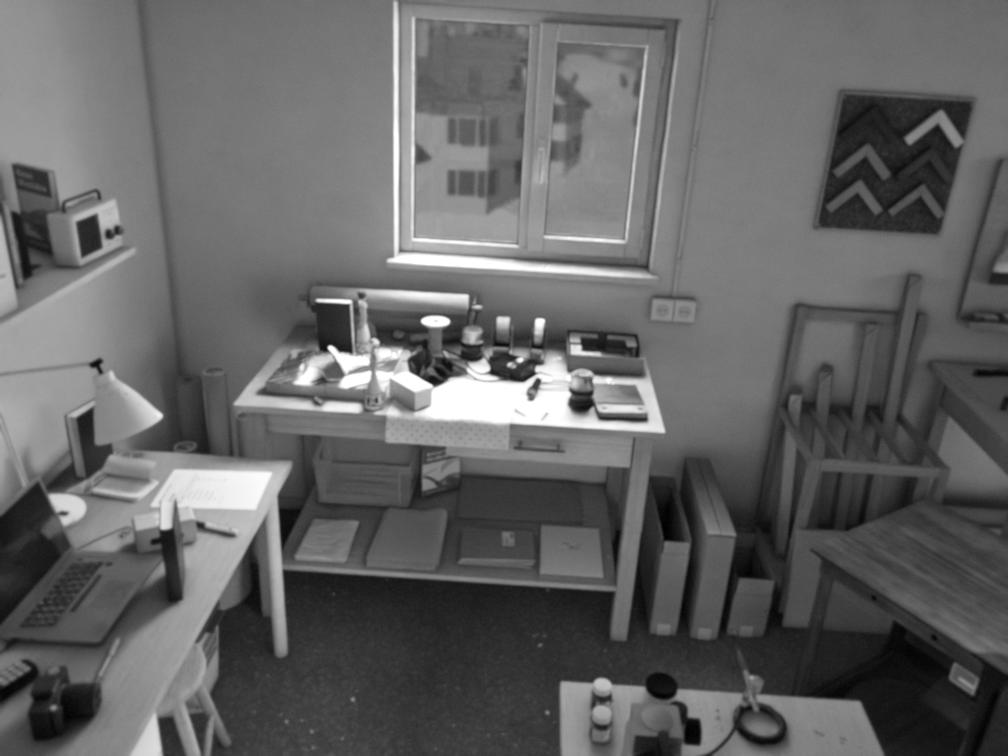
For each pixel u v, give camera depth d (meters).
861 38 2.958
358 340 3.135
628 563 2.989
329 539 3.172
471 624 3.166
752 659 3.078
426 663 2.967
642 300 3.364
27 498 2.074
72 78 2.602
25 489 2.074
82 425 2.498
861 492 3.679
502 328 3.233
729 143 3.113
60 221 2.176
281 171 3.207
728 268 3.301
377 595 3.289
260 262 3.353
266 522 2.732
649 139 3.197
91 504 2.437
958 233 3.218
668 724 1.264
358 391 2.829
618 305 3.376
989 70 2.986
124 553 2.213
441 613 3.213
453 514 3.399
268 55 3.044
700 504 3.155
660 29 3.047
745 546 3.380
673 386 3.508
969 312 3.308
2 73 2.265
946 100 3.016
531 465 3.679
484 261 3.362
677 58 3.003
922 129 3.036
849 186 3.139
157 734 1.881
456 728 2.710
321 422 2.817
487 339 3.415
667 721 1.270
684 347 3.438
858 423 3.427
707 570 3.038
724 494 3.705
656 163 3.253
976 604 2.331
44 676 1.710
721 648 3.122
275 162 3.195
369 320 3.436
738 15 2.941
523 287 3.359
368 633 3.090
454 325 3.432
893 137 3.051
